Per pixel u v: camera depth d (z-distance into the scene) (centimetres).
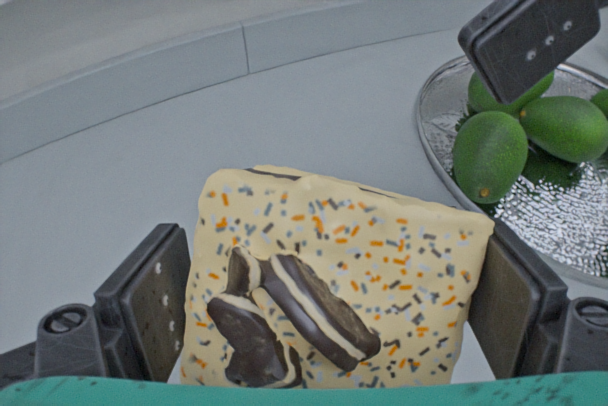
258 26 44.0
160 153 39.6
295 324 8.4
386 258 9.6
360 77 47.5
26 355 6.4
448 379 10.0
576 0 7.9
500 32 8.2
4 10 30.8
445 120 41.7
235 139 40.5
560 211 33.5
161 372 8.6
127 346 7.5
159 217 34.2
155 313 8.6
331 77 47.6
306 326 8.3
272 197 9.3
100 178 37.6
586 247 30.8
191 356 10.1
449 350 9.7
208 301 9.6
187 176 37.3
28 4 31.7
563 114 33.7
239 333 9.3
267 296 9.7
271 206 9.3
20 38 33.6
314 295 8.6
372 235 9.5
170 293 9.5
